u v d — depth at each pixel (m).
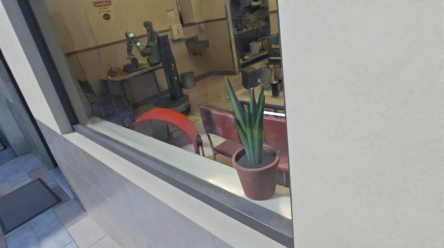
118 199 1.251
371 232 0.345
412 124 0.259
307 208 0.409
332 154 0.338
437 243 0.290
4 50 1.802
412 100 0.251
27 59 1.395
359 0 0.247
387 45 0.246
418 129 0.257
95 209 1.875
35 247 1.980
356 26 0.258
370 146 0.299
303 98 0.334
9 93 2.743
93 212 2.007
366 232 0.351
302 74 0.321
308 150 0.362
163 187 0.910
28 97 1.904
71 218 2.227
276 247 0.611
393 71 0.252
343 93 0.295
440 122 0.242
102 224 1.944
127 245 1.597
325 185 0.366
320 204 0.387
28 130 2.927
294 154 0.382
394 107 0.264
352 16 0.257
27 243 2.035
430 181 0.269
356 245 0.372
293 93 0.341
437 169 0.260
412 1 0.220
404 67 0.244
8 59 1.838
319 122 0.332
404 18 0.229
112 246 1.860
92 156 1.255
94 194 1.647
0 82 2.899
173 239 0.929
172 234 0.913
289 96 0.347
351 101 0.293
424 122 0.251
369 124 0.289
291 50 0.318
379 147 0.292
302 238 0.447
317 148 0.350
